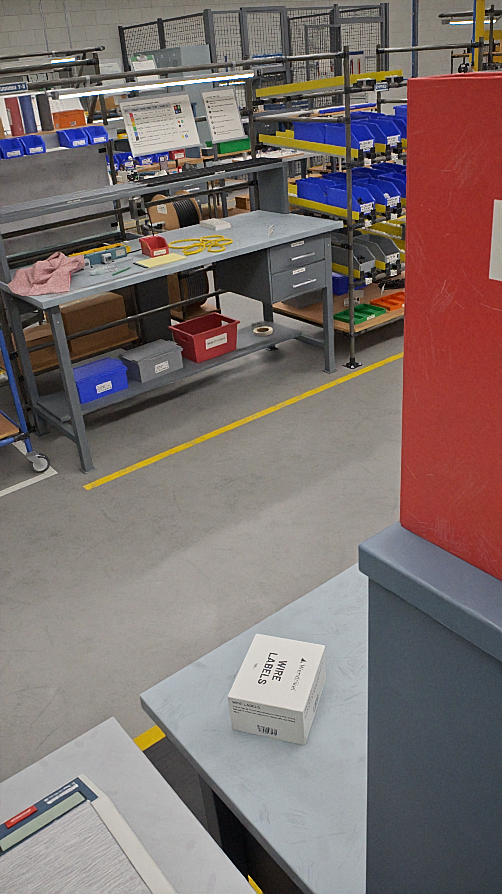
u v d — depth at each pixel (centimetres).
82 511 325.6
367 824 67.0
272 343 437.5
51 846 78.3
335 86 384.7
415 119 38.4
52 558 296.0
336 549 286.0
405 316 44.5
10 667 242.8
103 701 226.7
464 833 54.4
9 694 232.1
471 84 35.0
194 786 195.9
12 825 86.8
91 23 1058.8
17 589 279.8
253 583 271.9
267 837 88.9
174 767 201.9
